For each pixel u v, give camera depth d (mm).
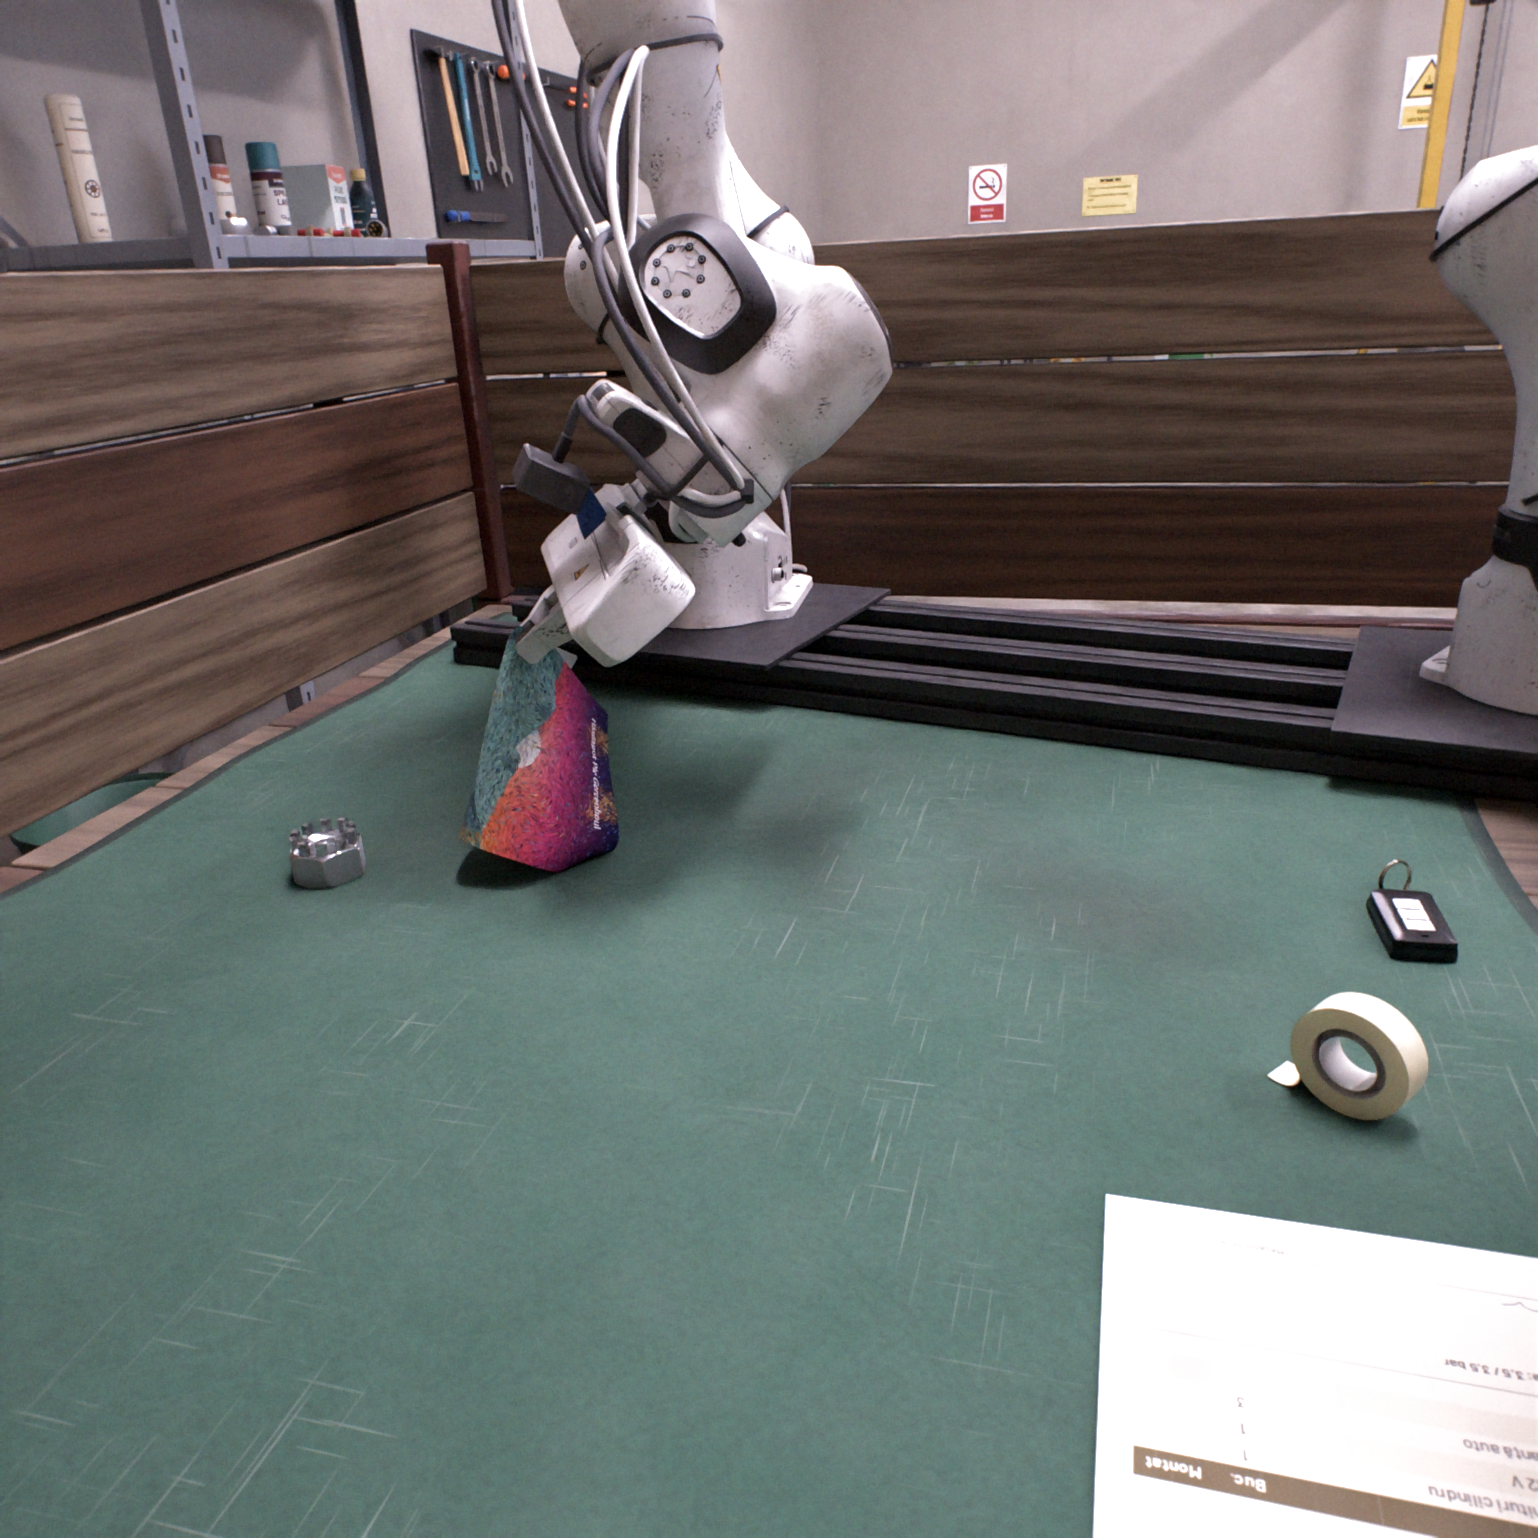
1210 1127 564
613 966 722
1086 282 1240
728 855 852
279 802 981
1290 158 6686
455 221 3413
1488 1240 492
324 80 2896
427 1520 403
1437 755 886
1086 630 1190
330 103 2923
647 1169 556
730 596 1223
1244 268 1197
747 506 784
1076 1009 658
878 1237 510
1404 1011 641
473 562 1511
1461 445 1204
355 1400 448
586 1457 422
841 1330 467
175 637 1042
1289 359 1217
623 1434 429
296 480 1181
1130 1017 648
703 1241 513
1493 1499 390
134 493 989
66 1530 406
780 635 1191
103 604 966
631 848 871
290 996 709
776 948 732
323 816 951
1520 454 884
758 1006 675
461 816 938
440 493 1429
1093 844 841
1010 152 7048
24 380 885
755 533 1222
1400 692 957
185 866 878
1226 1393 430
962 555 1381
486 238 3627
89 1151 587
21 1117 615
